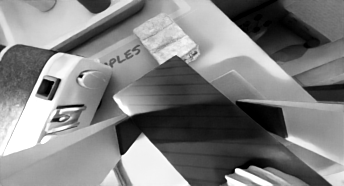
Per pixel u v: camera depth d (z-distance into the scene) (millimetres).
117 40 119
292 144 79
